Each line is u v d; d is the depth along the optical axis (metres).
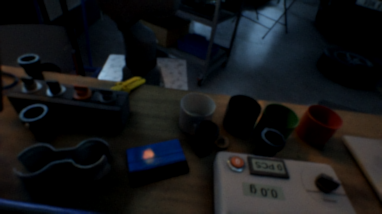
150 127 0.418
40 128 0.342
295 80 2.336
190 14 1.842
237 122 0.400
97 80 0.520
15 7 1.222
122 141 0.385
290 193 0.286
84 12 1.592
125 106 0.403
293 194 0.285
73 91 0.395
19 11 1.254
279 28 3.653
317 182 0.295
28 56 0.467
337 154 0.412
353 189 0.355
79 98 0.376
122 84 0.486
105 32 2.802
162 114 0.450
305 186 0.296
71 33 1.311
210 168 0.360
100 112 0.374
